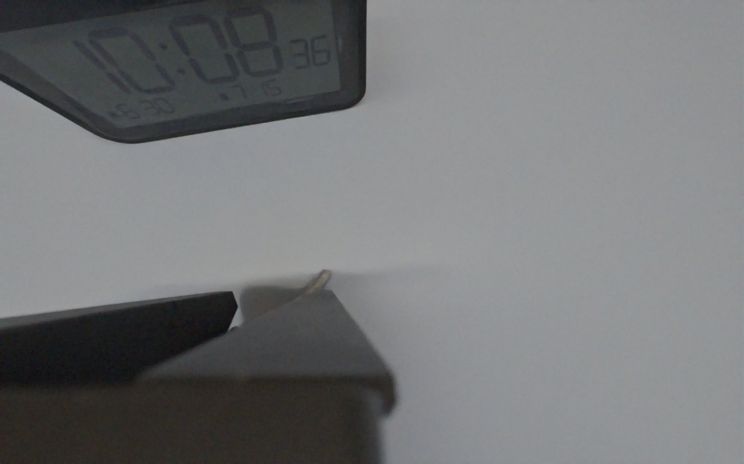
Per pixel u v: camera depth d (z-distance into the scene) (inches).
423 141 5.48
